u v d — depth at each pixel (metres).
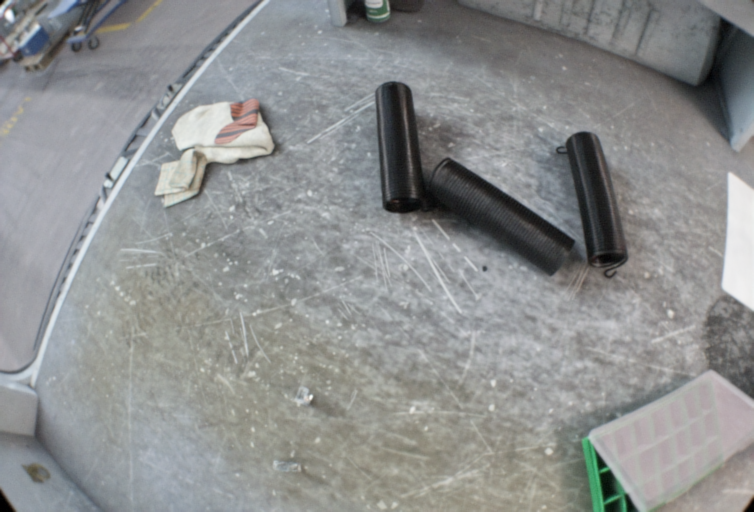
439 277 0.685
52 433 0.611
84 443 0.603
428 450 0.571
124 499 0.552
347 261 0.716
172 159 0.872
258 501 0.553
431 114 0.835
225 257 0.745
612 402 0.559
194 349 0.675
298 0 1.108
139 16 2.639
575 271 0.662
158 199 0.827
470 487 0.537
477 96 0.847
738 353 0.538
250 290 0.712
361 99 0.874
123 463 0.585
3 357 1.429
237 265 0.735
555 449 0.543
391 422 0.596
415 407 0.602
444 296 0.672
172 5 2.584
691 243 0.650
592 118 0.798
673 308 0.605
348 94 0.885
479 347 0.630
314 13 1.058
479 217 0.654
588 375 0.585
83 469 0.577
